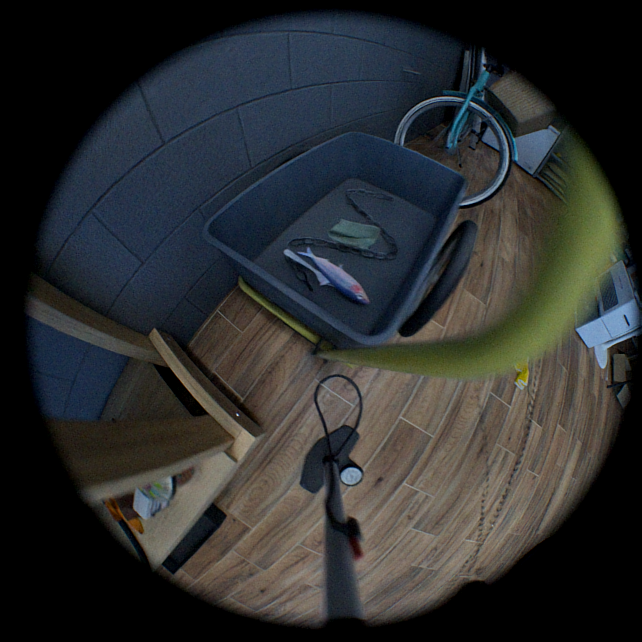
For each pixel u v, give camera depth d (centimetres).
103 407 36.6
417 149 126.8
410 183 59.6
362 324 49.8
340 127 64.2
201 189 40.0
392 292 52.9
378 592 32.1
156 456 17.4
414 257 57.2
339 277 50.1
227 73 20.3
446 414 61.3
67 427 7.3
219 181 43.0
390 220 62.3
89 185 14.7
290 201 53.7
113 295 32.1
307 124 51.3
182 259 48.0
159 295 46.4
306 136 55.5
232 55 16.6
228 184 46.1
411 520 47.1
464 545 39.2
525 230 100.4
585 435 49.1
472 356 7.3
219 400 45.6
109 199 20.5
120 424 16.0
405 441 58.4
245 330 70.5
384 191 68.0
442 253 64.0
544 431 55.1
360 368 66.9
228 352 67.4
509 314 5.4
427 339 70.8
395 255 55.3
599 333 55.6
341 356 27.5
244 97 28.9
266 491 51.1
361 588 33.7
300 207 59.2
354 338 28.4
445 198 55.7
